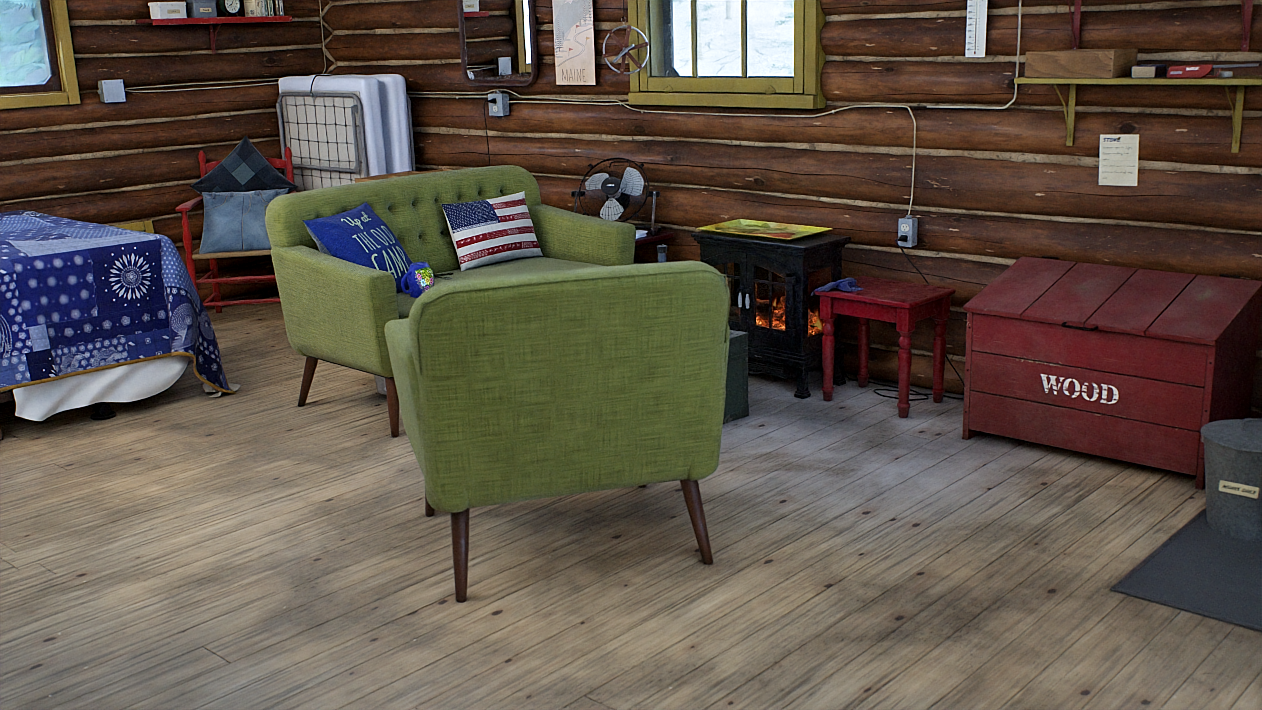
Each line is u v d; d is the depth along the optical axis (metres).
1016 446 4.264
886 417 4.617
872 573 3.333
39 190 6.069
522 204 5.447
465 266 5.217
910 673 2.822
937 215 4.776
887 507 3.776
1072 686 2.745
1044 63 4.135
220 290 6.851
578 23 5.738
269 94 6.880
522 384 3.131
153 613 3.244
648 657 2.933
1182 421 3.824
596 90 5.812
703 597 3.228
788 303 4.818
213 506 3.969
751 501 3.859
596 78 5.744
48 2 5.964
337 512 3.884
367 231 4.795
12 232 5.153
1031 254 4.531
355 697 2.801
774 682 2.804
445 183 5.297
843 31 4.849
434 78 6.541
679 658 2.924
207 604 3.285
